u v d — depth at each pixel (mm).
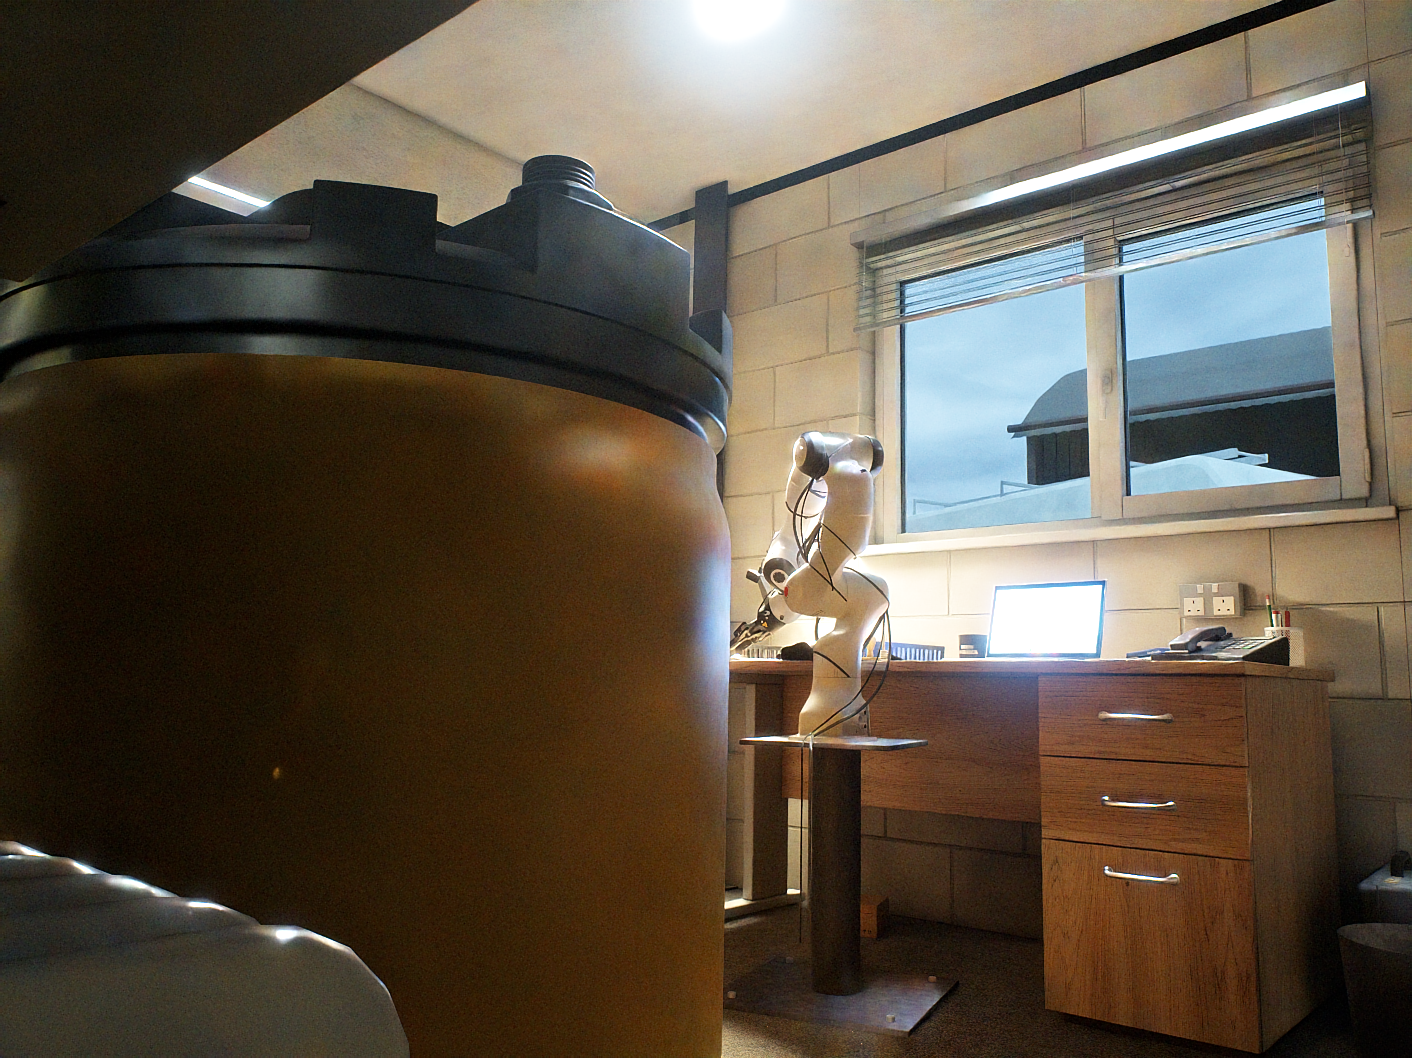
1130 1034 2205
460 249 1133
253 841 989
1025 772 2950
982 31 3090
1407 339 2642
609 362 1205
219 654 1009
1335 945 2494
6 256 805
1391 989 1656
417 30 515
